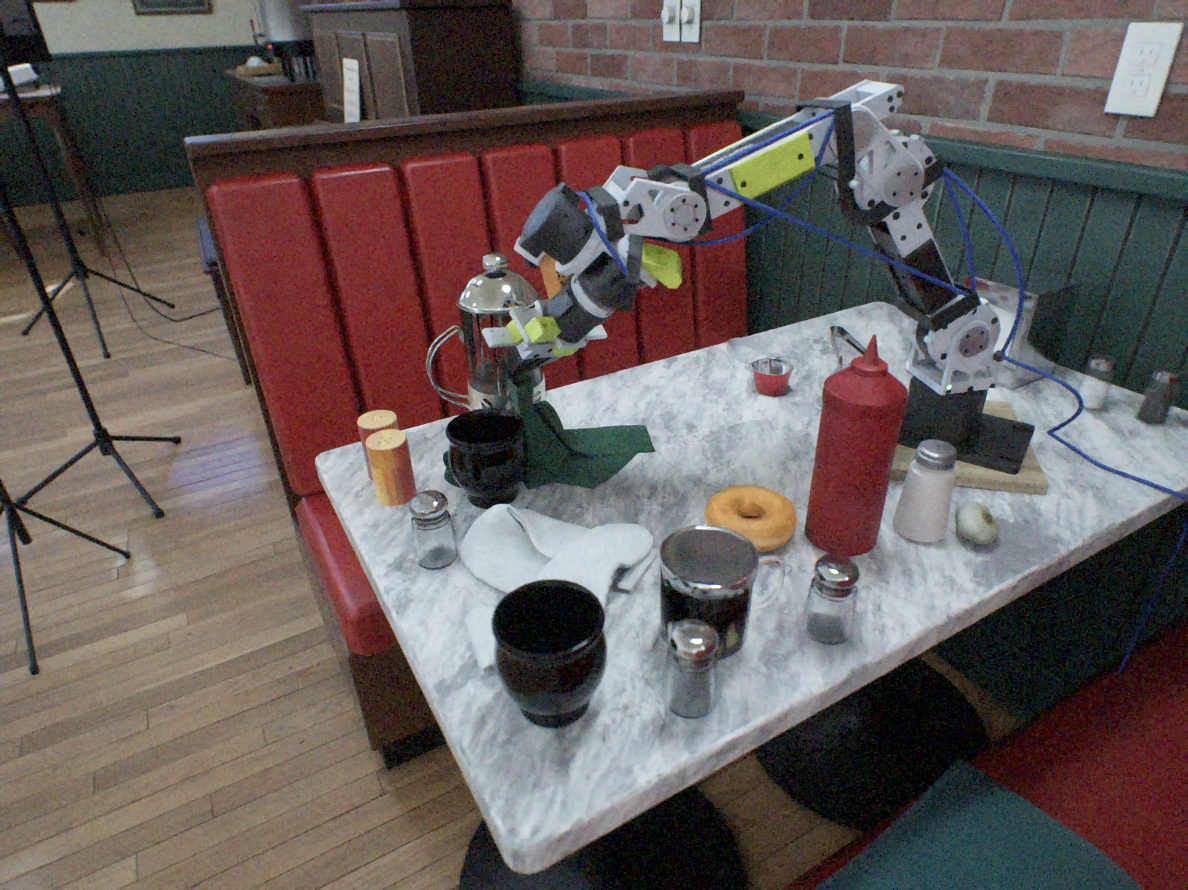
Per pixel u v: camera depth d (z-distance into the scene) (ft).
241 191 4.064
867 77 4.730
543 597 2.094
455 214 4.668
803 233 5.509
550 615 2.151
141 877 4.217
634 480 3.106
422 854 4.291
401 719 4.502
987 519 2.649
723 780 4.649
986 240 4.298
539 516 2.835
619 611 2.439
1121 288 3.750
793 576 2.565
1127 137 3.592
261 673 5.501
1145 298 3.668
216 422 8.902
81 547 6.862
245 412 9.106
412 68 8.042
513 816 1.831
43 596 6.292
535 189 4.877
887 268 2.912
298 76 16.061
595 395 3.789
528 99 8.656
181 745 4.975
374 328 4.625
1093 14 3.571
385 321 4.646
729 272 5.846
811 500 2.662
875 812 4.369
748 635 2.332
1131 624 4.176
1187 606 3.895
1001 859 2.434
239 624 5.946
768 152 2.401
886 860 2.488
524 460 2.886
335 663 5.564
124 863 4.288
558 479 3.076
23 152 19.041
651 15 6.404
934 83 4.355
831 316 4.645
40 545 6.904
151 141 20.274
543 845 1.776
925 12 4.282
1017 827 2.558
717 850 4.193
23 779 4.780
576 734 2.032
